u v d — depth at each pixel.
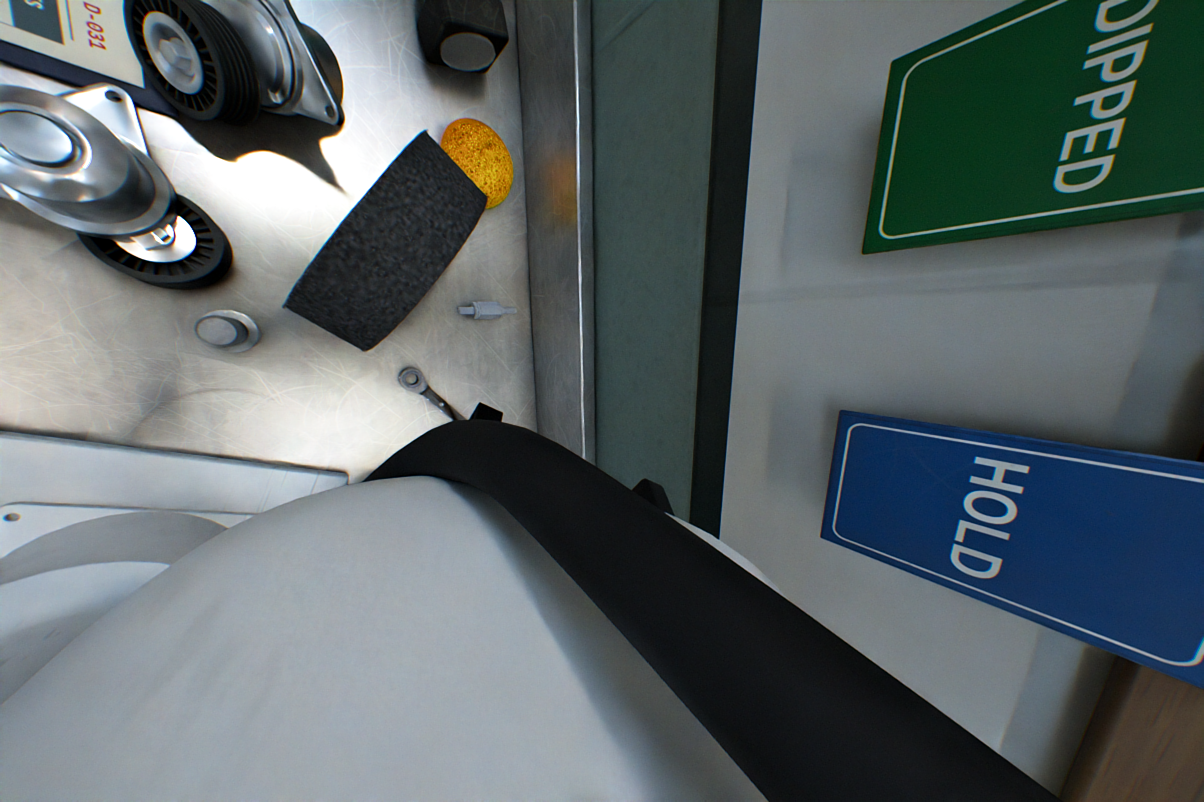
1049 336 0.144
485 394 0.398
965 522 0.148
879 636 0.208
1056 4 0.111
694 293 0.270
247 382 0.269
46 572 0.173
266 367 0.275
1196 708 0.123
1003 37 0.119
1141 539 0.116
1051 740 0.161
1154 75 0.100
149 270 0.218
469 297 0.368
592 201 0.333
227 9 0.203
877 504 0.170
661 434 0.318
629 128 0.293
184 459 0.246
